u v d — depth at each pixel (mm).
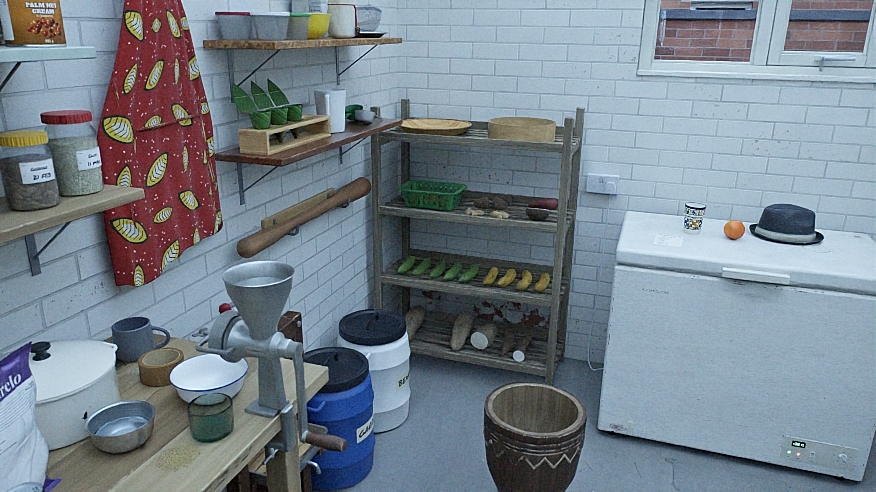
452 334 3261
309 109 2480
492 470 2151
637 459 2611
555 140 2890
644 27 2885
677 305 2469
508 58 3049
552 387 2273
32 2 1149
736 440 2552
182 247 1789
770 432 2498
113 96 1522
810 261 2360
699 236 2629
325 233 2718
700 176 2927
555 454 2020
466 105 3182
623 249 2474
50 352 1292
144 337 1528
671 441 2643
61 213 1232
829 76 2644
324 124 2292
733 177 2884
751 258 2383
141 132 1601
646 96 2901
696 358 2506
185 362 1422
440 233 3434
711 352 2480
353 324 2743
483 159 3236
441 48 3139
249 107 1999
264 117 1960
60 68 1441
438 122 3185
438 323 3531
